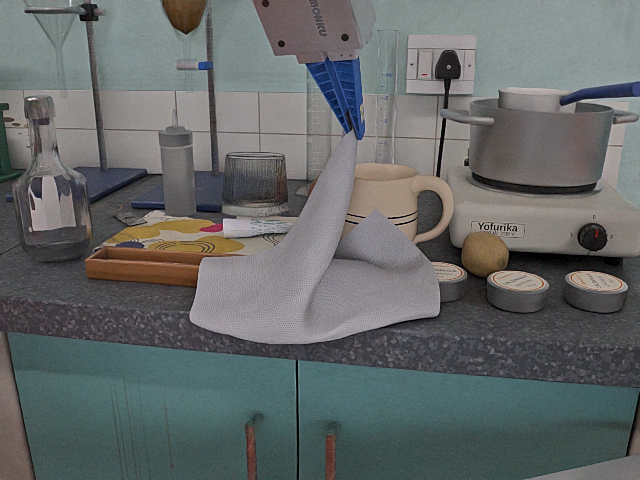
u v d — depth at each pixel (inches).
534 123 26.11
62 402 25.51
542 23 36.18
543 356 19.90
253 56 39.73
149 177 42.45
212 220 31.99
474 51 35.84
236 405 24.01
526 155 26.72
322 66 21.26
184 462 25.42
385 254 25.13
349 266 23.07
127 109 42.03
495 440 22.57
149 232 30.01
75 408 25.49
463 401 22.26
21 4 41.18
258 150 41.41
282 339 19.92
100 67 41.70
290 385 23.29
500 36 36.82
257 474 24.96
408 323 20.93
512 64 37.22
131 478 26.23
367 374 22.57
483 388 21.96
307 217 22.78
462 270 23.35
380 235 24.99
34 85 42.94
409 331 20.45
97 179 39.62
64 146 43.74
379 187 24.48
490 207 25.90
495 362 20.26
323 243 21.01
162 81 41.29
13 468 27.32
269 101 40.20
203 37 39.87
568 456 22.28
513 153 27.00
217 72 40.47
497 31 36.76
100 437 25.77
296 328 19.79
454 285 22.39
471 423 22.51
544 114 25.84
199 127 41.58
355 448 23.73
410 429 23.03
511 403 21.96
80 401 25.32
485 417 22.33
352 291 21.90
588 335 20.06
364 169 27.53
